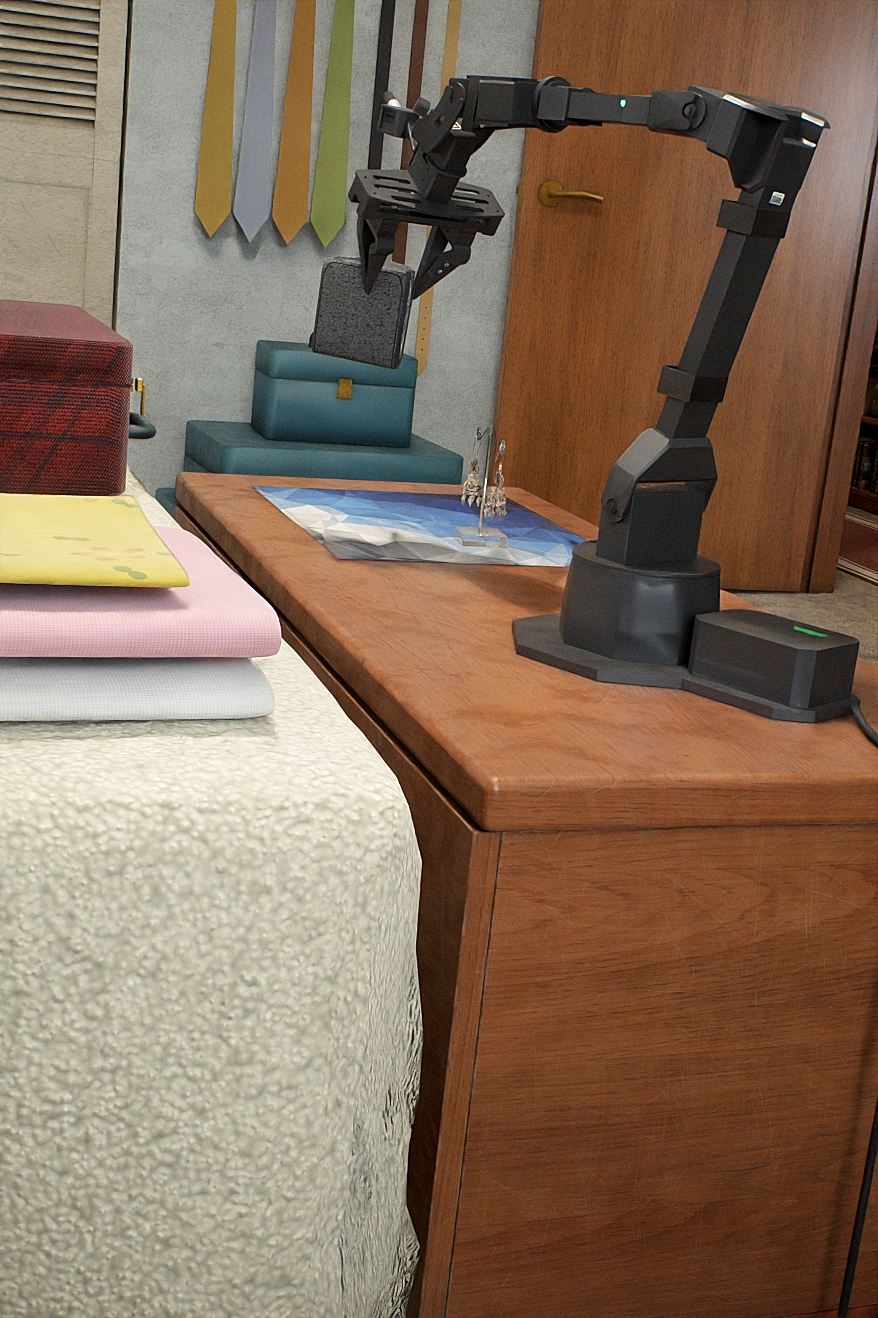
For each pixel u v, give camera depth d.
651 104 1.306
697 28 3.971
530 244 3.988
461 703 1.215
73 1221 0.891
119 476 1.641
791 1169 1.236
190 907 0.875
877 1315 1.302
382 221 1.547
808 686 1.256
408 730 1.206
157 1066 0.888
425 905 1.165
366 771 0.936
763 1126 1.217
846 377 4.380
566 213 3.994
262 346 3.752
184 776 0.892
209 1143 0.904
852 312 4.338
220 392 3.977
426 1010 1.160
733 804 1.117
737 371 4.245
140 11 3.696
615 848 1.114
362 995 0.919
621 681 1.311
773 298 4.221
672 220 4.082
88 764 0.887
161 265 3.856
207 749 0.928
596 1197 1.187
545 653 1.346
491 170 4.034
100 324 1.783
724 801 1.114
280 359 3.657
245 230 3.810
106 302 3.874
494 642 1.401
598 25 3.896
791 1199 1.243
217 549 1.852
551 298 4.040
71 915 0.856
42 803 0.851
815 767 1.149
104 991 0.871
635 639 1.343
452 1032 1.114
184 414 3.964
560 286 4.039
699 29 3.974
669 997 1.160
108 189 3.809
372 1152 0.937
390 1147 0.956
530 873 1.099
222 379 3.970
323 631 1.426
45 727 0.945
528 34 3.974
